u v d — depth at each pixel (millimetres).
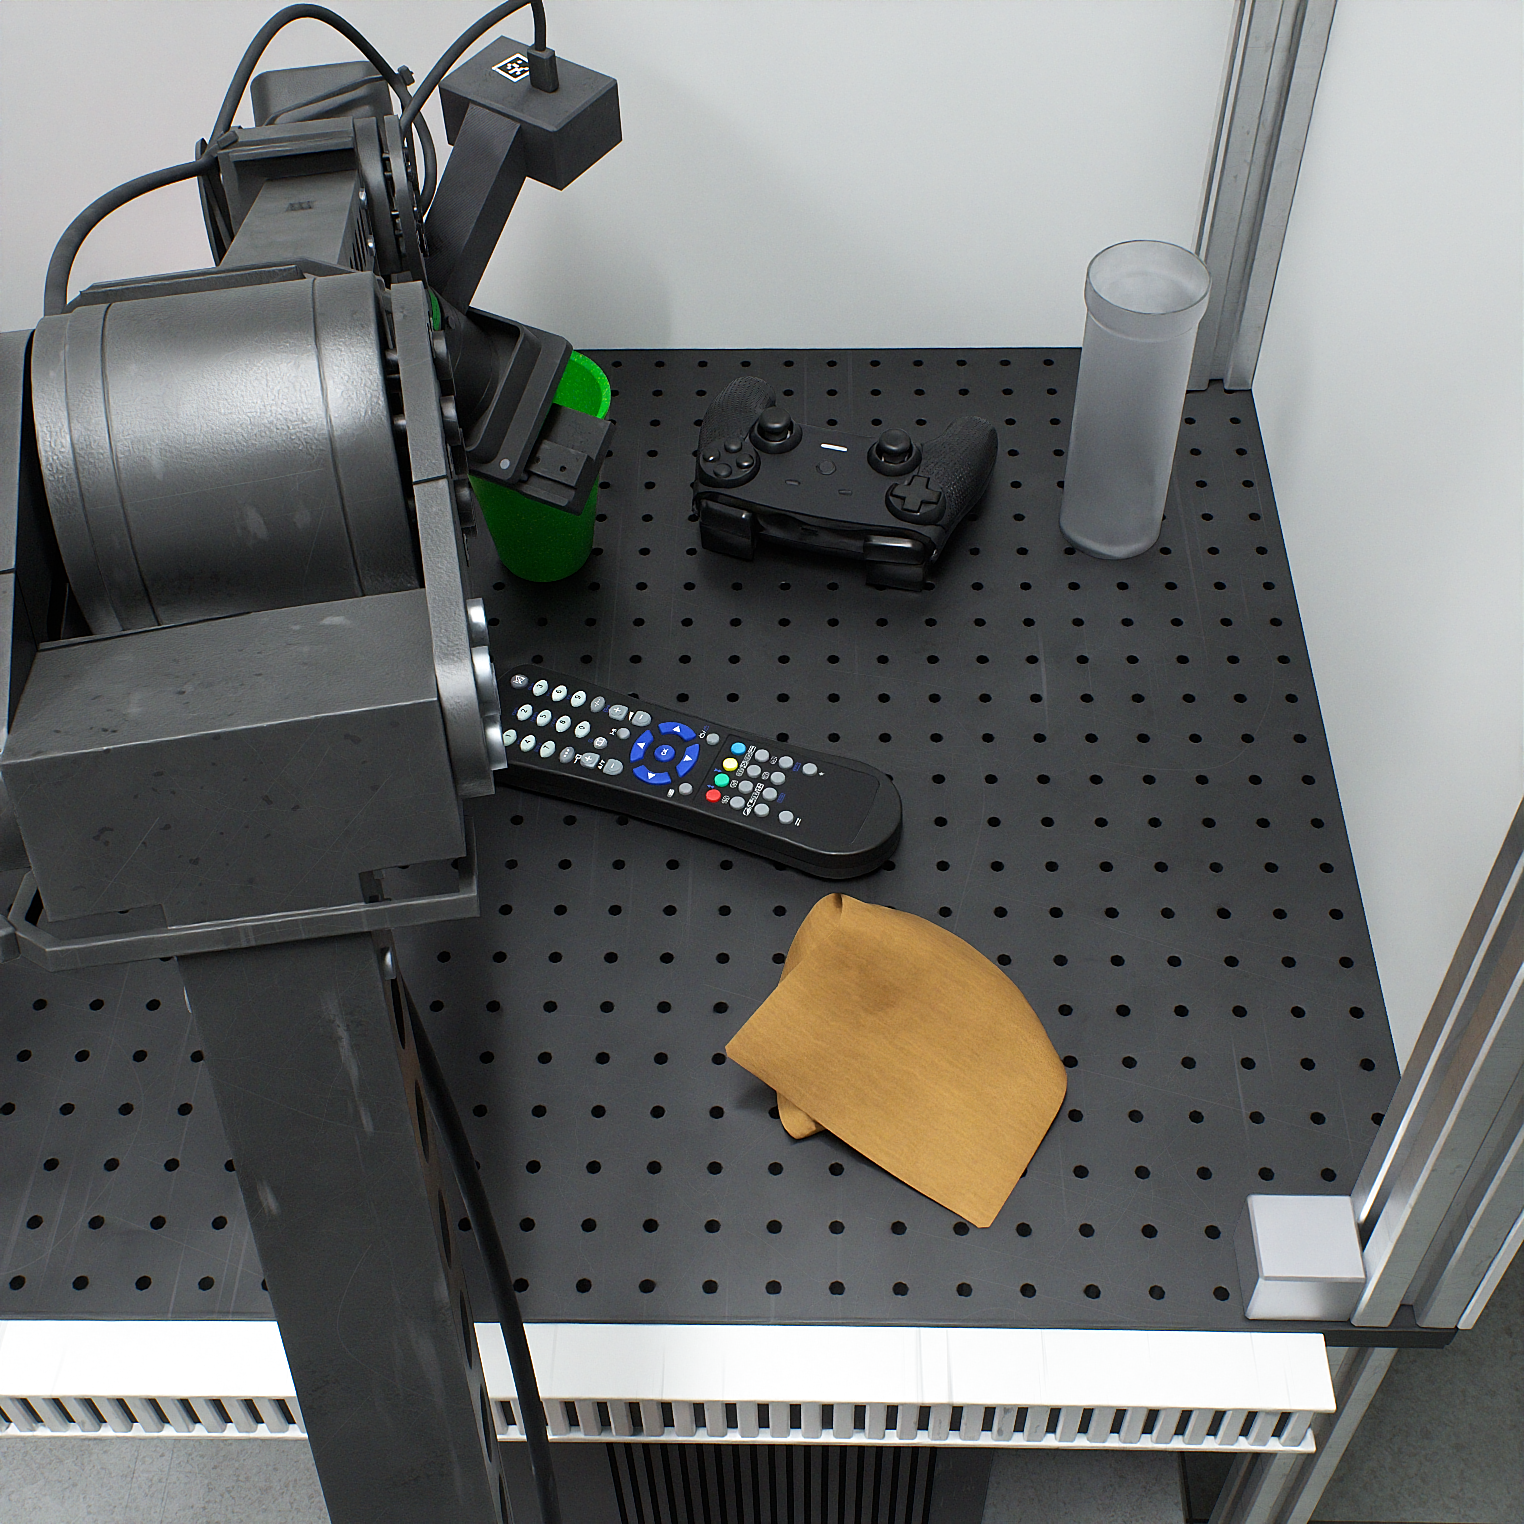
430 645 335
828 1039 807
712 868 920
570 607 1031
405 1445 394
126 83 1043
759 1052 810
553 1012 871
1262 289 1077
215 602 378
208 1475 1304
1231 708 977
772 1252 795
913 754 962
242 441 364
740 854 925
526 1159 825
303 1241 366
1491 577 730
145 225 1109
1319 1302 759
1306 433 1004
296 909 332
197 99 1049
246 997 338
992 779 955
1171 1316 775
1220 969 878
